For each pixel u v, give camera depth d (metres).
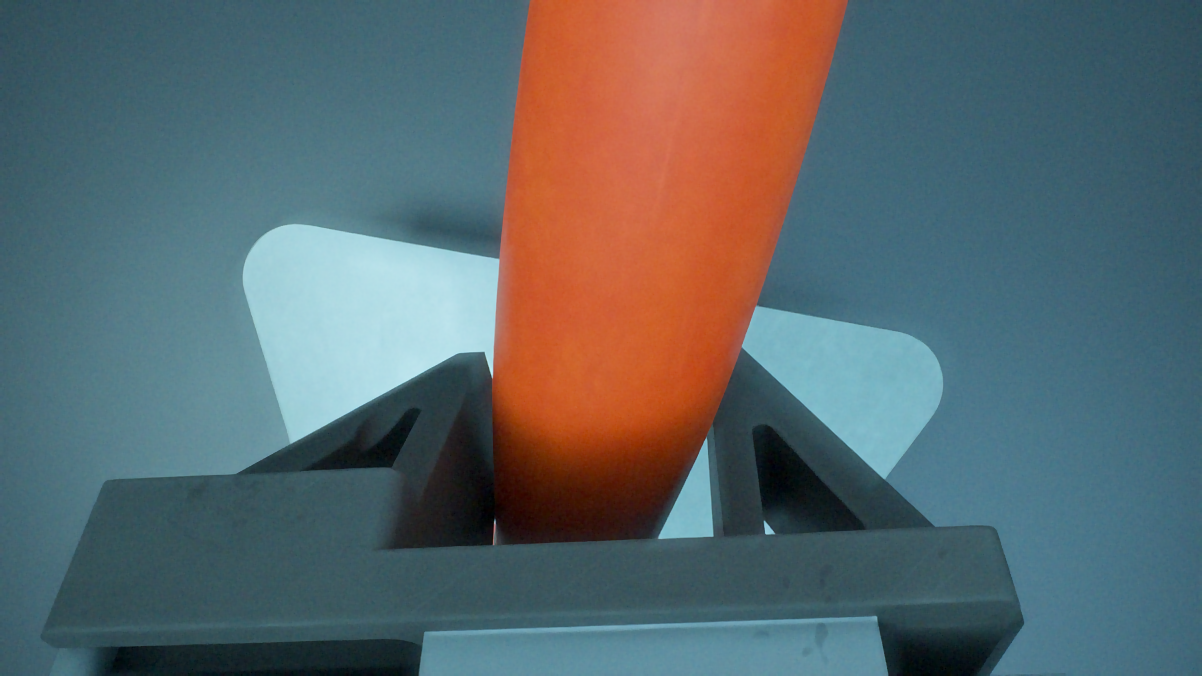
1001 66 0.287
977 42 0.287
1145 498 0.293
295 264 0.233
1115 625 0.296
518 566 0.081
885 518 0.108
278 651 0.088
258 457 0.299
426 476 0.099
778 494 0.128
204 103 0.294
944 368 0.293
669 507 0.123
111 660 0.086
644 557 0.080
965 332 0.292
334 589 0.081
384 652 0.087
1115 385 0.292
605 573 0.080
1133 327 0.291
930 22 0.287
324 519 0.086
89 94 0.294
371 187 0.294
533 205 0.093
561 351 0.099
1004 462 0.294
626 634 0.078
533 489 0.116
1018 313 0.291
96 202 0.296
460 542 0.112
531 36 0.087
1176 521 0.294
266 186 0.295
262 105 0.293
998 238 0.290
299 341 0.237
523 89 0.091
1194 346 0.290
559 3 0.081
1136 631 0.296
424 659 0.079
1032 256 0.290
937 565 0.077
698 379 0.103
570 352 0.099
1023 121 0.288
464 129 0.292
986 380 0.293
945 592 0.076
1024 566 0.295
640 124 0.082
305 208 0.295
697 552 0.080
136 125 0.295
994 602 0.075
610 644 0.078
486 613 0.078
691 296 0.093
